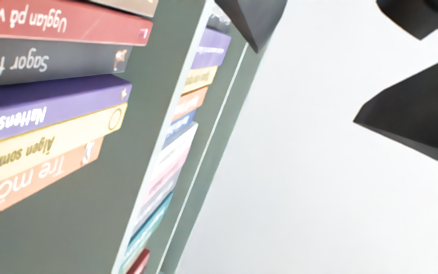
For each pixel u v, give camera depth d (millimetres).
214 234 1594
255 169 1500
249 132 1473
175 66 235
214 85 527
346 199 1453
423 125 106
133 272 474
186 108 393
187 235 945
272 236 1545
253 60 824
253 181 1512
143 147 251
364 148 1400
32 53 122
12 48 112
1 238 292
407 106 121
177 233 949
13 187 140
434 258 1432
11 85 123
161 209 472
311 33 1353
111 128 197
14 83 121
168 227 588
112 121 195
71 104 141
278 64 1399
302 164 1459
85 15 127
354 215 1460
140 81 242
